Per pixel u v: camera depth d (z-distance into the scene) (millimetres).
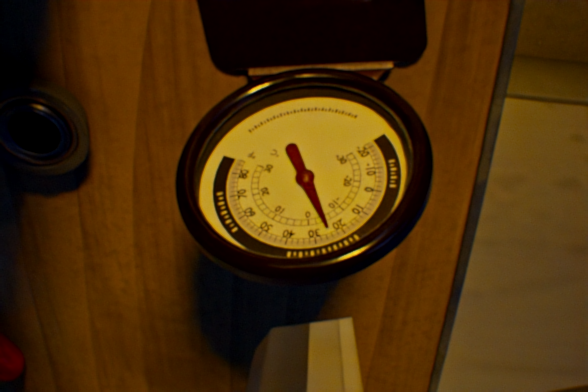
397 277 315
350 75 232
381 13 241
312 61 254
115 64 264
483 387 944
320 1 240
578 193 1147
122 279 331
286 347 90
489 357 971
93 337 358
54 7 252
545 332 994
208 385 372
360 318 332
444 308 325
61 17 254
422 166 212
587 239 1092
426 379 355
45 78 270
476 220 296
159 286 331
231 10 245
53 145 280
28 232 319
